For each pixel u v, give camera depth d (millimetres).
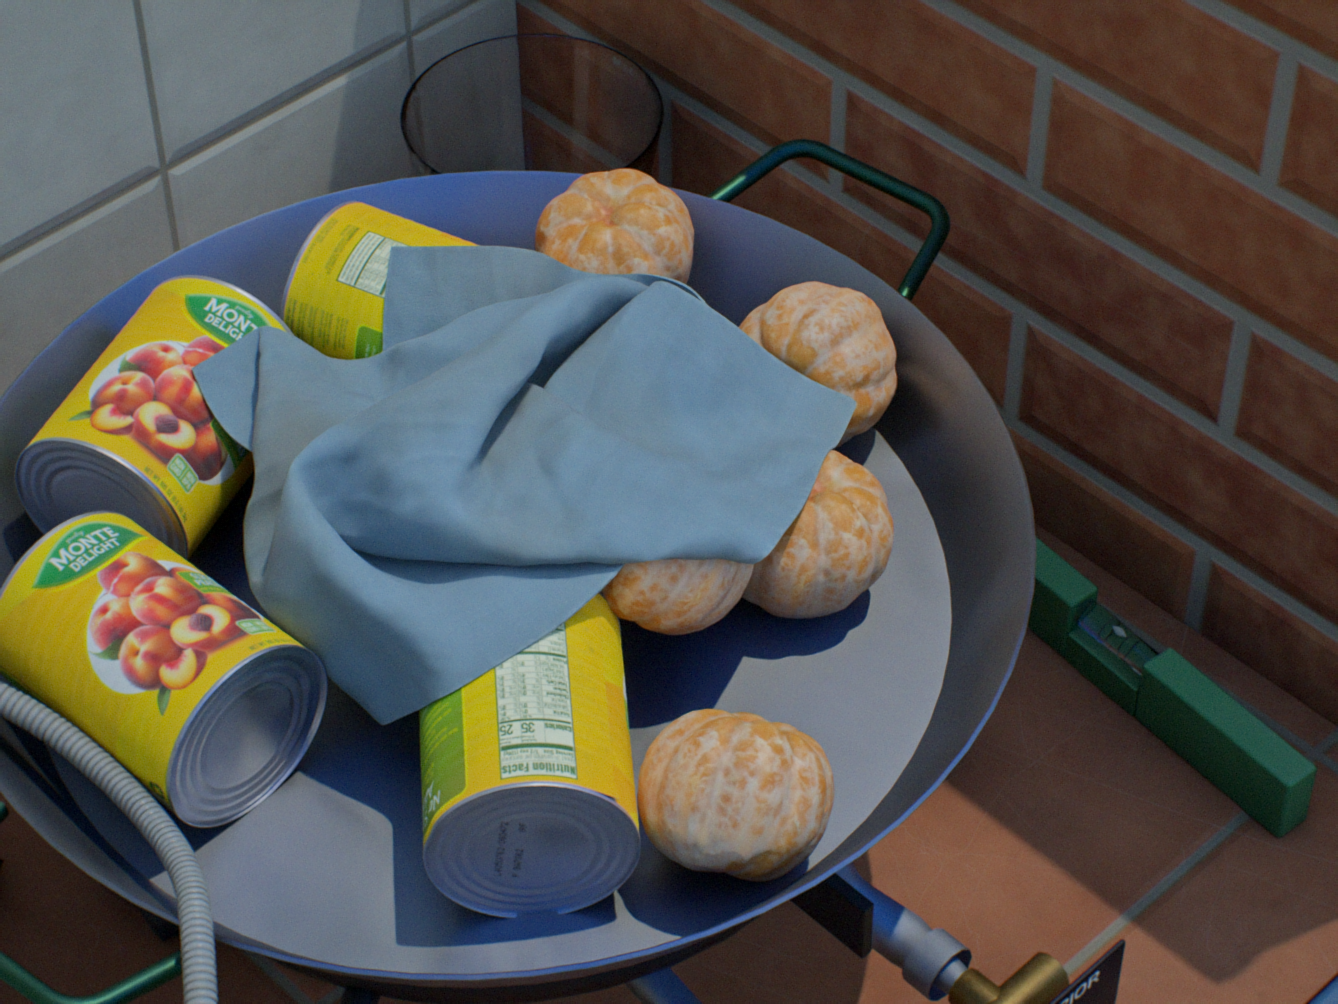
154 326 1175
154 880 1079
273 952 1005
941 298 1372
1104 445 1338
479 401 1087
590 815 1029
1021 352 1348
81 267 1387
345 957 1055
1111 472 1344
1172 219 1228
